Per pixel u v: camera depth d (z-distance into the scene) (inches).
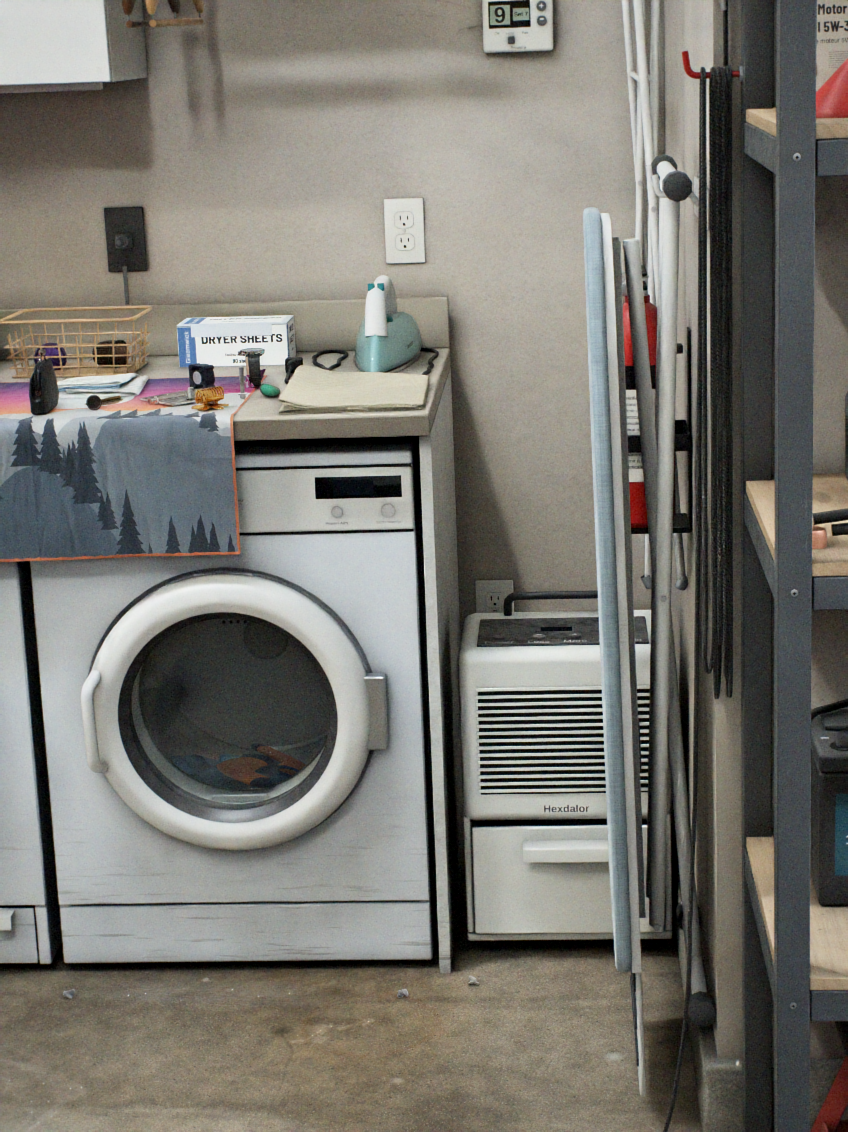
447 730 135.32
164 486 125.30
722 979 110.09
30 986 133.96
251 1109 117.56
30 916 134.91
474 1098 117.79
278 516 127.25
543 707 130.54
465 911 142.60
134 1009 130.20
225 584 127.05
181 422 124.40
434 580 127.18
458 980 132.36
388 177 147.06
